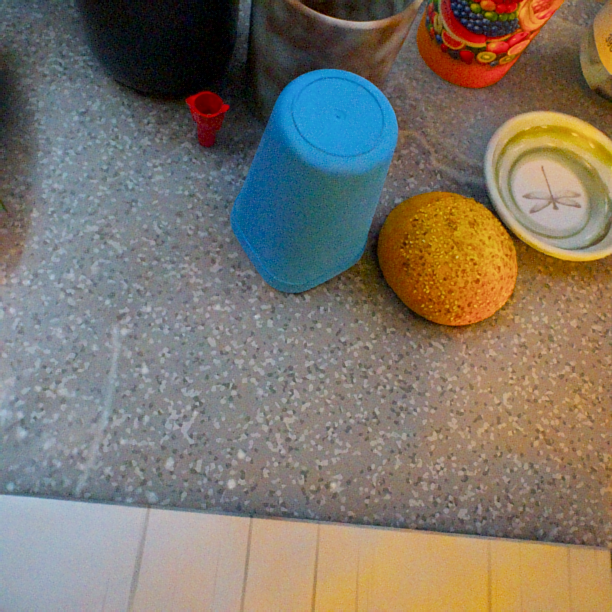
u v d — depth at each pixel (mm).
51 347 283
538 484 304
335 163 228
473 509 294
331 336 310
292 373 300
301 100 234
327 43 267
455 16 341
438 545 269
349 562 259
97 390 280
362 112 238
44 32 340
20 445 266
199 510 256
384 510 286
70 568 239
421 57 386
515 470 305
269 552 255
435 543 269
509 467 305
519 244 351
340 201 246
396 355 314
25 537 240
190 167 328
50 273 294
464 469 300
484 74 372
